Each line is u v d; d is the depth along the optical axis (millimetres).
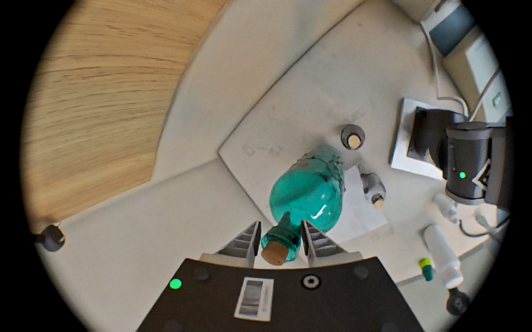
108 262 145
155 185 312
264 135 354
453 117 98
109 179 145
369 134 246
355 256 65
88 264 112
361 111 242
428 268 187
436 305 338
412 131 189
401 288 697
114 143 116
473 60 62
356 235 306
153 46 76
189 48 103
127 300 127
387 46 177
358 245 310
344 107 256
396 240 256
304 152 320
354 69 224
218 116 282
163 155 248
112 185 159
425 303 419
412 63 163
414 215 225
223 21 110
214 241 339
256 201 425
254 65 212
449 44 103
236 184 502
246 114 362
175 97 162
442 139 111
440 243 148
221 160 516
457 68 96
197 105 209
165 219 287
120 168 152
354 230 306
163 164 274
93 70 51
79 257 105
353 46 209
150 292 168
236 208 447
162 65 98
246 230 111
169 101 142
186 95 174
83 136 75
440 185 184
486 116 80
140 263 192
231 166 432
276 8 125
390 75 194
